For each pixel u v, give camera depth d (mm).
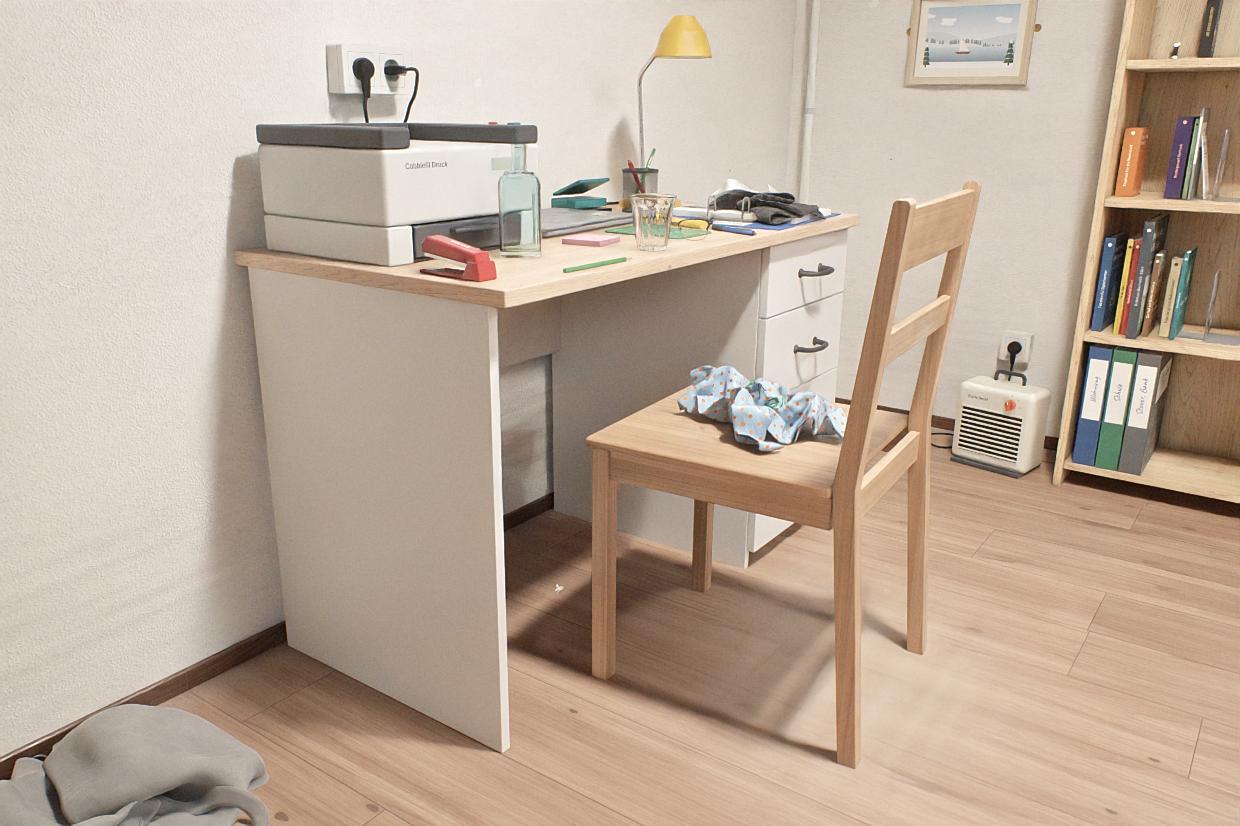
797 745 1552
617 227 1947
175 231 1530
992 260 2879
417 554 1535
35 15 1317
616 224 1956
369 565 1617
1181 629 1907
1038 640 1863
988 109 2787
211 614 1711
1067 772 1495
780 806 1417
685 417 1710
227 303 1626
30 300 1376
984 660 1794
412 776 1475
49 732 1513
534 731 1582
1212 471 2542
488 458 1387
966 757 1527
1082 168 2682
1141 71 2470
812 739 1567
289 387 1630
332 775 1476
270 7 1593
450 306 1358
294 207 1548
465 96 1978
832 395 2321
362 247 1475
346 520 1625
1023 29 2680
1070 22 2616
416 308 1400
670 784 1461
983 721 1616
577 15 2212
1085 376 2641
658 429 1646
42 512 1443
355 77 1703
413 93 1766
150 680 1637
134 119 1448
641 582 2077
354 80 1703
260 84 1603
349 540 1634
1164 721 1621
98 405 1481
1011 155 2780
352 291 1475
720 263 1992
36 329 1389
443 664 1563
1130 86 2404
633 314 2151
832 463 1494
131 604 1584
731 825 1379
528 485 2378
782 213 1974
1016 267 2844
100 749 1384
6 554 1412
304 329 1567
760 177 3056
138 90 1445
